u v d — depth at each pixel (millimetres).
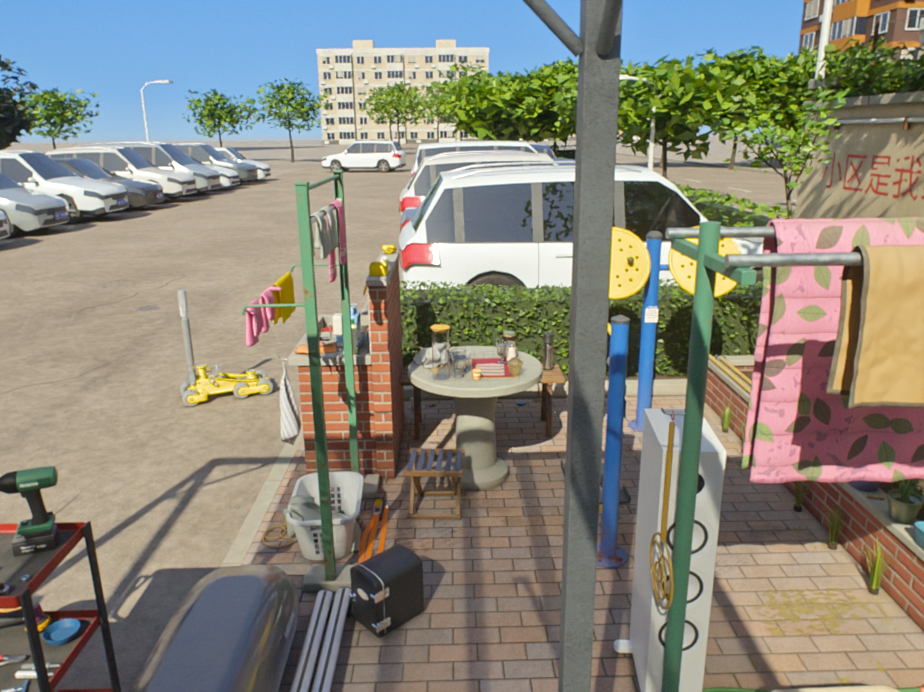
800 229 2044
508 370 4059
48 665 2172
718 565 3428
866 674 2734
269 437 4931
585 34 1124
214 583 2835
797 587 3258
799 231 2043
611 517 3406
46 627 2361
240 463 4545
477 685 2700
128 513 3956
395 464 4398
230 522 3854
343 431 4245
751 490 4138
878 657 2821
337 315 3859
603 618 3064
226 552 3577
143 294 9422
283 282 3562
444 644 2918
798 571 3375
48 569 2088
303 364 4100
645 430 2575
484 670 2774
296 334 7463
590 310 1250
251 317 3056
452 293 5793
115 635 2990
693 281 4547
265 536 3698
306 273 2849
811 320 2102
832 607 3119
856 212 4798
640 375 4926
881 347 1660
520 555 3526
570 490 1349
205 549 3605
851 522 3481
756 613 3085
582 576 1403
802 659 2815
